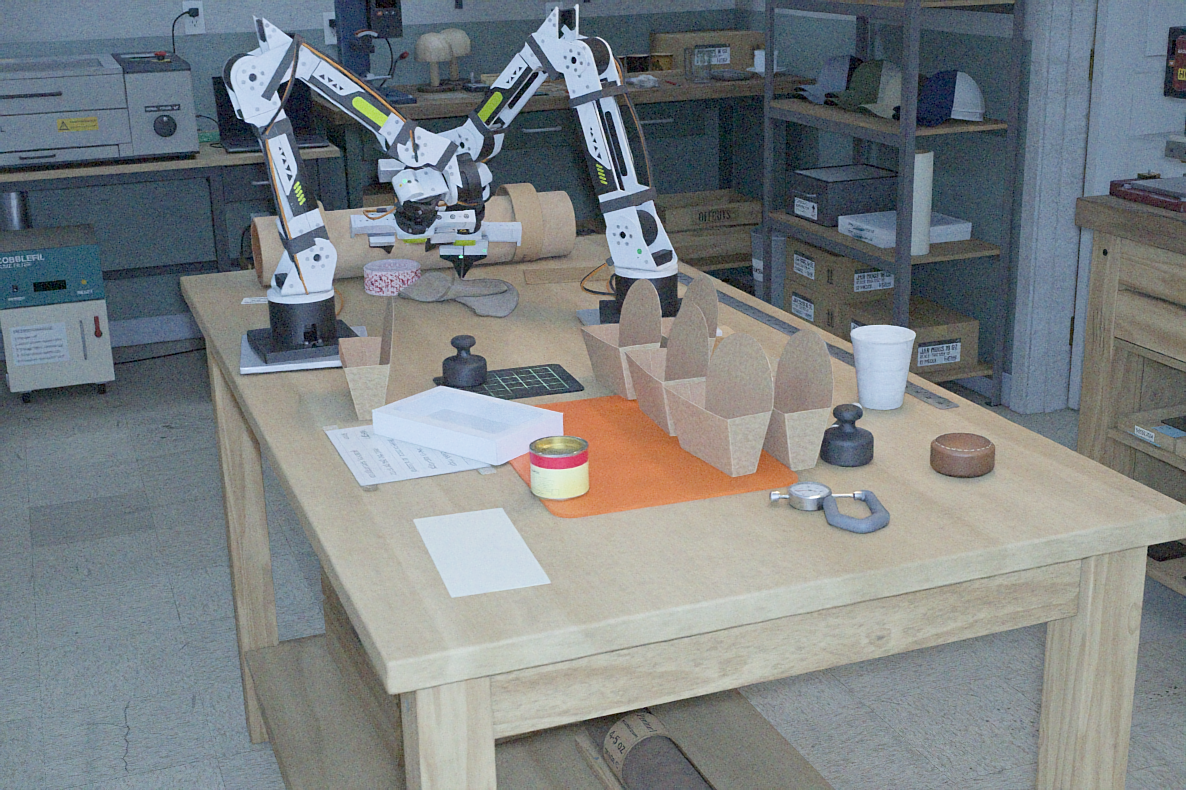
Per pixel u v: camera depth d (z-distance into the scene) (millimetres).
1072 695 1635
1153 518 1544
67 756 2879
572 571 1449
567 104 5307
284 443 1825
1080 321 4605
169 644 3318
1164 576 3190
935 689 3047
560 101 5295
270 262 2554
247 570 2801
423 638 1321
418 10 5729
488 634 1326
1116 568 1584
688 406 1701
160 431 4717
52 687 3143
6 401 5056
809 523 1548
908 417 1863
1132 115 4449
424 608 1379
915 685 3064
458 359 2019
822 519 1558
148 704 3064
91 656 3272
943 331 4689
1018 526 1528
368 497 1648
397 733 2418
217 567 3709
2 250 4853
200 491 4210
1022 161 4530
